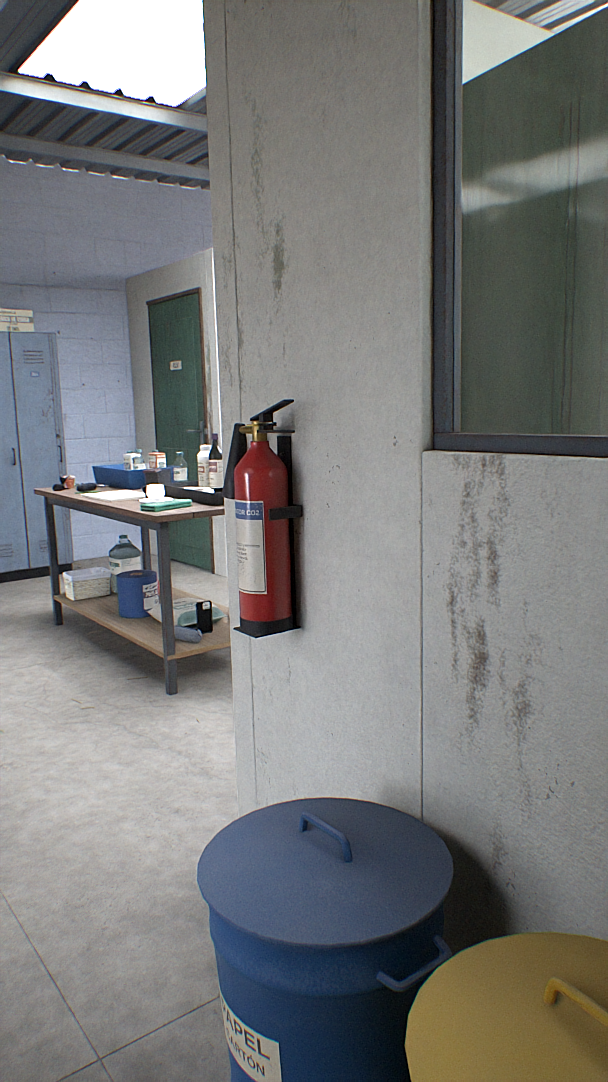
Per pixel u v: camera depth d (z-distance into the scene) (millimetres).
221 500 3522
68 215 6215
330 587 1660
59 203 6163
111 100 4706
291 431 1597
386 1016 1169
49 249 6160
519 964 1031
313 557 1696
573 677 1191
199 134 5426
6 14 3194
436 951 1249
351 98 1428
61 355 6314
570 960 1035
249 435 1844
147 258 6638
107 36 3950
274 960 1143
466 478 1316
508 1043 895
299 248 1605
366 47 1382
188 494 3700
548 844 1269
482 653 1334
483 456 1281
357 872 1227
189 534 6164
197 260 5563
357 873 1225
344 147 1459
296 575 1757
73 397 6411
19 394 5671
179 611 3814
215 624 3877
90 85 4560
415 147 1318
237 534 1703
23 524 5798
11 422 5661
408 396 1403
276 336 1707
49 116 5088
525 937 1102
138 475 4304
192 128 5005
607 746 1157
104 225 6391
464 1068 879
